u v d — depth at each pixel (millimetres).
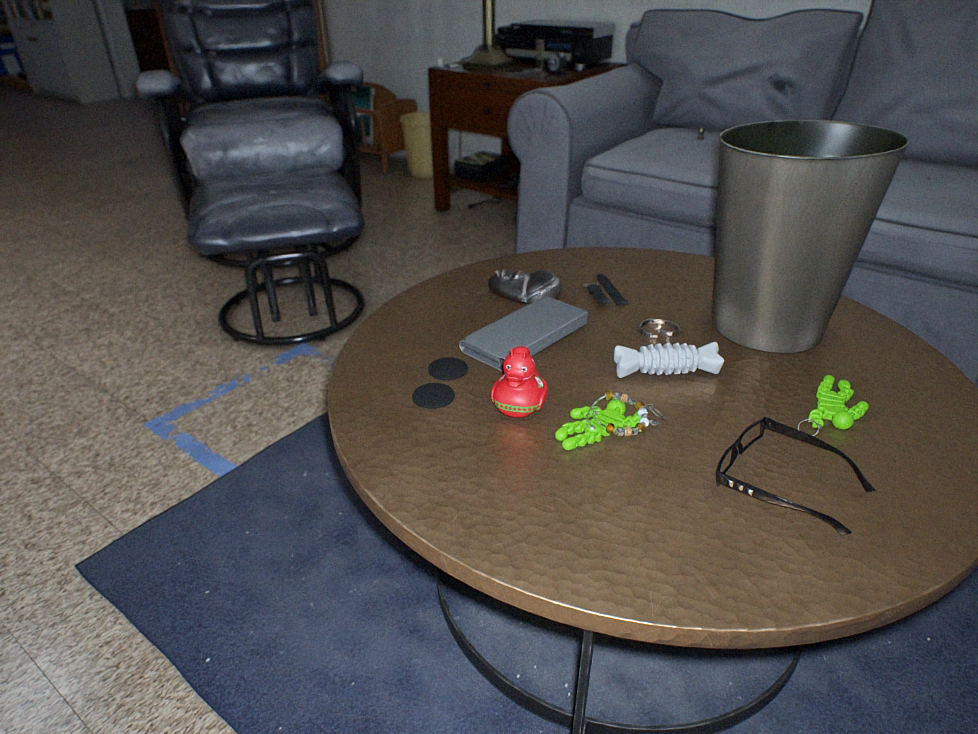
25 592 1183
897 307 1608
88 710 998
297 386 1734
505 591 649
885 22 1844
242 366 1819
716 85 1991
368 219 2800
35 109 4817
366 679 1030
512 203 2960
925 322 1585
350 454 813
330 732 961
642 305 1143
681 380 945
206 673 1041
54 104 4970
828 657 1056
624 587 641
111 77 5060
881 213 1554
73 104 4964
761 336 995
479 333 1014
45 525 1321
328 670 1044
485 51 2532
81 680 1039
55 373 1797
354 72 2185
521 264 1296
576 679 1027
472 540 693
